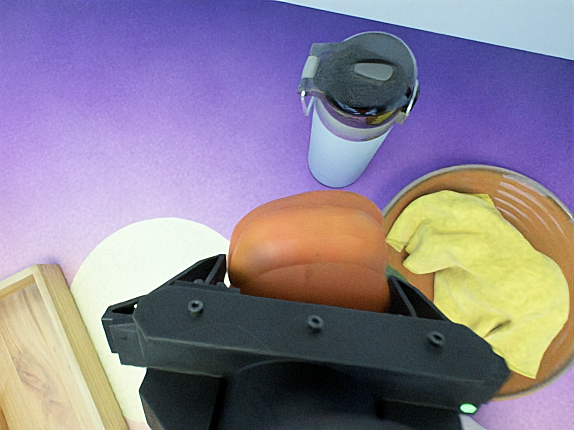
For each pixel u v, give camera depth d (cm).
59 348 51.1
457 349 11.5
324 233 16.9
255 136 55.7
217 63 57.6
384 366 10.8
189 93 57.0
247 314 11.9
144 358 13.2
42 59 58.5
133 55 58.2
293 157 55.1
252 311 12.0
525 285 35.2
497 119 55.0
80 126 56.8
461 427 12.8
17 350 51.2
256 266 17.1
